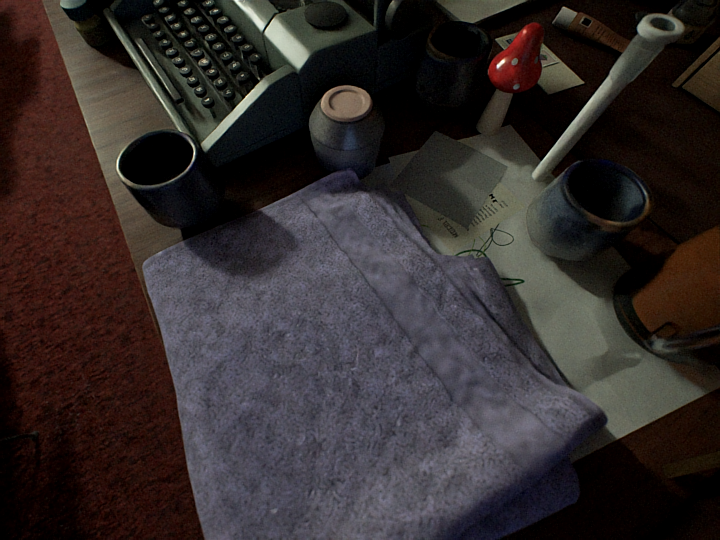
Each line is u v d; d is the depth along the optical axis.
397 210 0.285
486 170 0.323
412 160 0.328
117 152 0.334
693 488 0.214
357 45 0.299
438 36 0.322
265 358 0.216
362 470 0.189
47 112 1.426
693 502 0.212
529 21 0.431
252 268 0.255
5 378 0.963
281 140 0.342
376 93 0.373
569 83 0.378
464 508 0.171
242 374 0.212
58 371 0.971
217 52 0.331
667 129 0.349
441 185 0.315
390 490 0.182
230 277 0.250
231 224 0.283
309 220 0.278
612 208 0.261
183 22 0.400
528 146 0.339
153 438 0.897
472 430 0.196
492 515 0.189
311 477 0.188
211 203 0.269
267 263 0.257
